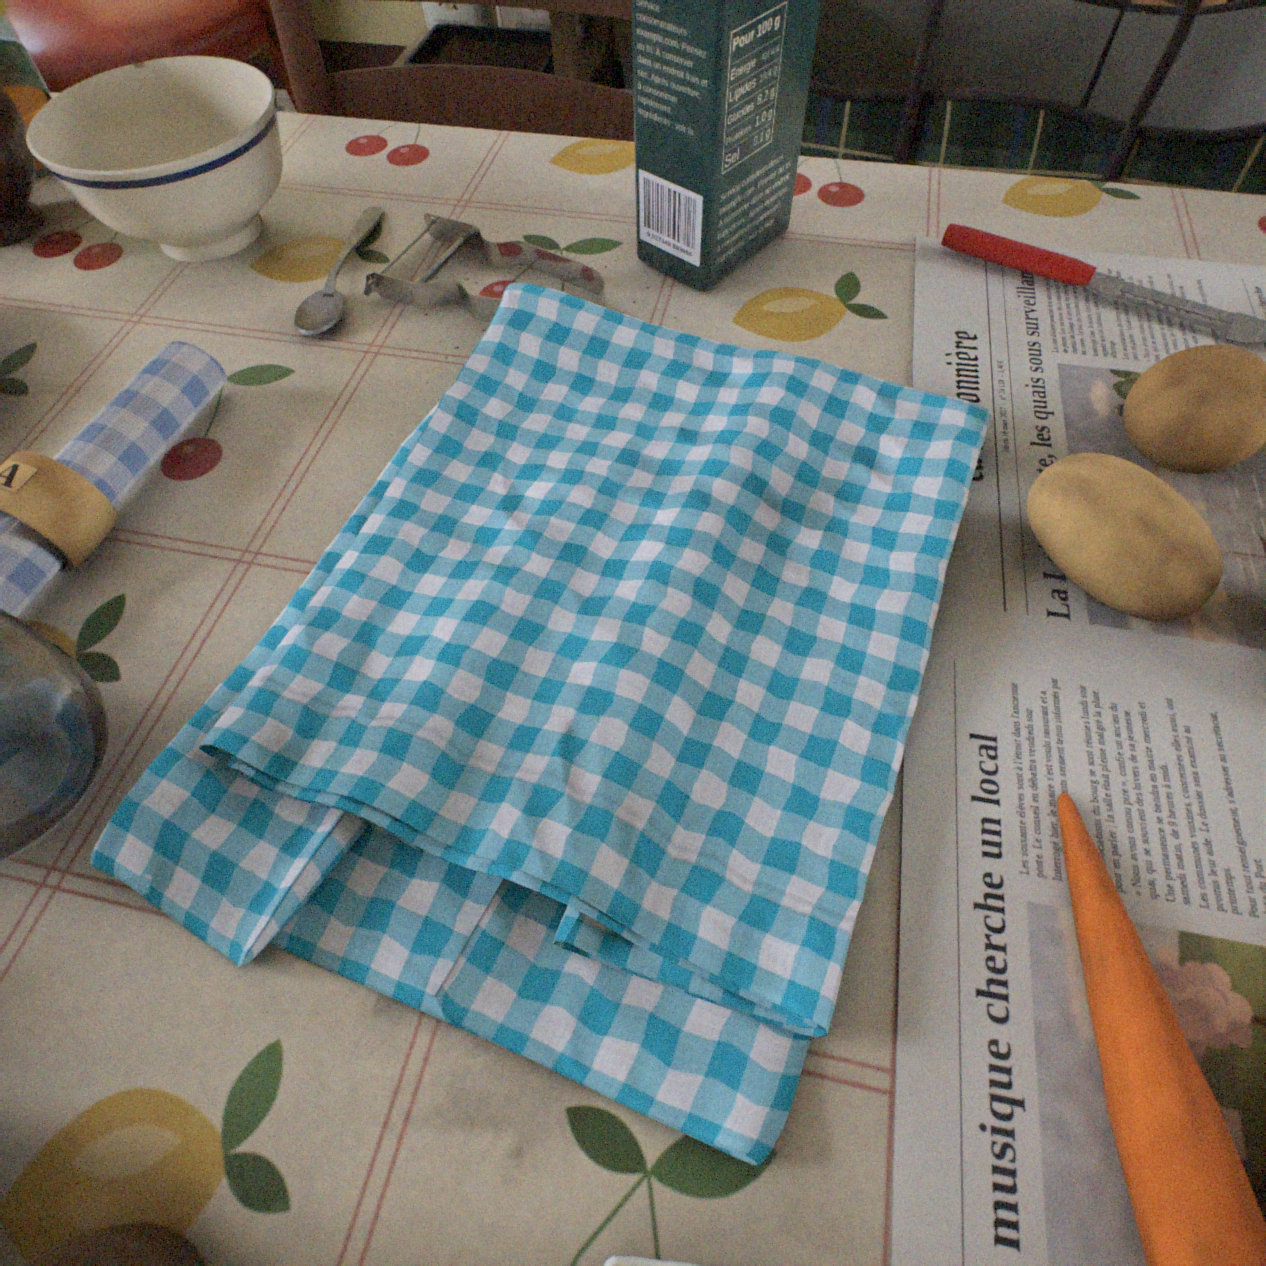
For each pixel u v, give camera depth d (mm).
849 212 512
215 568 368
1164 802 295
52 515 340
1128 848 286
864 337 444
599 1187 237
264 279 490
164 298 482
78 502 349
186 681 336
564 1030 256
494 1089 251
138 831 286
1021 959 267
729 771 298
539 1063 253
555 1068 252
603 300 451
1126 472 318
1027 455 391
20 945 279
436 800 290
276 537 377
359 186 545
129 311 476
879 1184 236
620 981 263
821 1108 246
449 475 381
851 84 767
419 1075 254
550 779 285
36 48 1229
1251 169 561
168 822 291
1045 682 323
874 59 743
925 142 600
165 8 1271
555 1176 239
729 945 264
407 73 707
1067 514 320
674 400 404
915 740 311
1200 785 298
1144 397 365
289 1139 246
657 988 262
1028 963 266
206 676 337
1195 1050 251
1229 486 377
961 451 362
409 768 291
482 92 709
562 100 695
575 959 267
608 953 265
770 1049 250
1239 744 306
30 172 500
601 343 416
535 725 304
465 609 332
